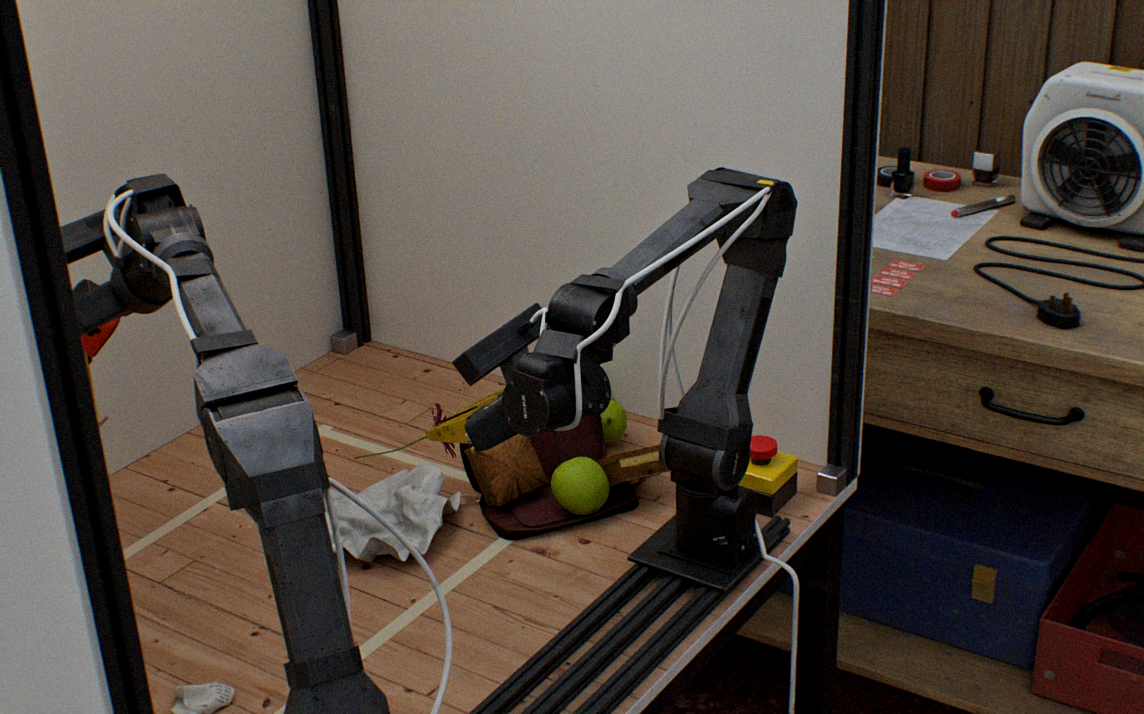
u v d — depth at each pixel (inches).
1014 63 104.97
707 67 73.22
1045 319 85.05
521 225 83.58
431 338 90.91
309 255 89.23
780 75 71.22
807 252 74.14
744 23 71.21
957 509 102.70
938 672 100.65
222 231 83.09
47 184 32.97
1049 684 97.12
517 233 83.97
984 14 104.64
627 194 78.78
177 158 79.28
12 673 39.98
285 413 50.98
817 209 72.90
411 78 83.86
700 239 59.98
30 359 33.70
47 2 70.69
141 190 59.31
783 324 76.55
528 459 75.73
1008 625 99.85
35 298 33.39
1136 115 91.51
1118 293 88.42
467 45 80.81
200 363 52.62
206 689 63.35
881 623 105.45
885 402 92.05
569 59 77.51
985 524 100.96
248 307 86.08
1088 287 89.31
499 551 72.78
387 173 87.66
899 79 109.86
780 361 77.53
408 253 89.22
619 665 64.78
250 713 62.89
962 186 104.71
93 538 36.43
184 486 79.24
